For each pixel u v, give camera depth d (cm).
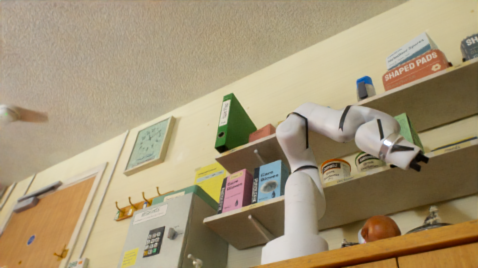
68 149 304.9
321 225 141.0
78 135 292.0
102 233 222.8
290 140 116.8
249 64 233.2
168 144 241.2
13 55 243.0
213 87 248.1
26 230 278.3
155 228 155.4
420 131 146.8
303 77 207.3
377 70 179.5
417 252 71.9
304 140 119.7
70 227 246.7
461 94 131.8
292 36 217.3
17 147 308.4
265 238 144.3
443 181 118.0
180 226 147.9
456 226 69.0
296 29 214.0
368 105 138.5
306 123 117.8
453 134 138.5
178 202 157.4
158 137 247.8
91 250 218.6
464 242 68.2
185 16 213.9
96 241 221.2
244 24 214.4
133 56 236.0
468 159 110.3
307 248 87.9
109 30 224.3
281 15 208.8
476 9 168.6
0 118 285.7
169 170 224.0
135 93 257.2
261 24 213.6
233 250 161.9
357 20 207.3
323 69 202.0
